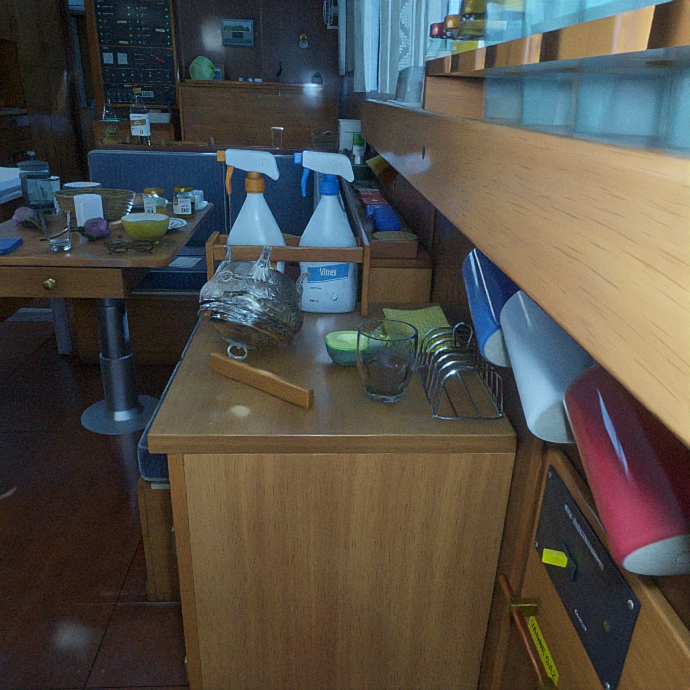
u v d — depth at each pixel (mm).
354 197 1831
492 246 273
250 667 814
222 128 4266
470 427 706
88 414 2268
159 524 1384
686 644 373
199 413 715
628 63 254
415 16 1130
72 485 1881
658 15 177
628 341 156
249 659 808
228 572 749
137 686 1263
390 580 768
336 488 709
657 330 143
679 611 394
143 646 1352
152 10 4265
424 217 1284
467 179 318
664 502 271
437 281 1148
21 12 5072
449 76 531
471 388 800
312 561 749
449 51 625
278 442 681
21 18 5073
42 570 1551
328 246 1003
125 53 4350
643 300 149
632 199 155
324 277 1024
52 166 5709
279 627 789
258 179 968
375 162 1134
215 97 4186
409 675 837
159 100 4492
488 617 803
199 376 806
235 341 848
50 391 2443
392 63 1443
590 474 315
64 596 1475
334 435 682
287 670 820
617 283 162
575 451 549
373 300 1203
